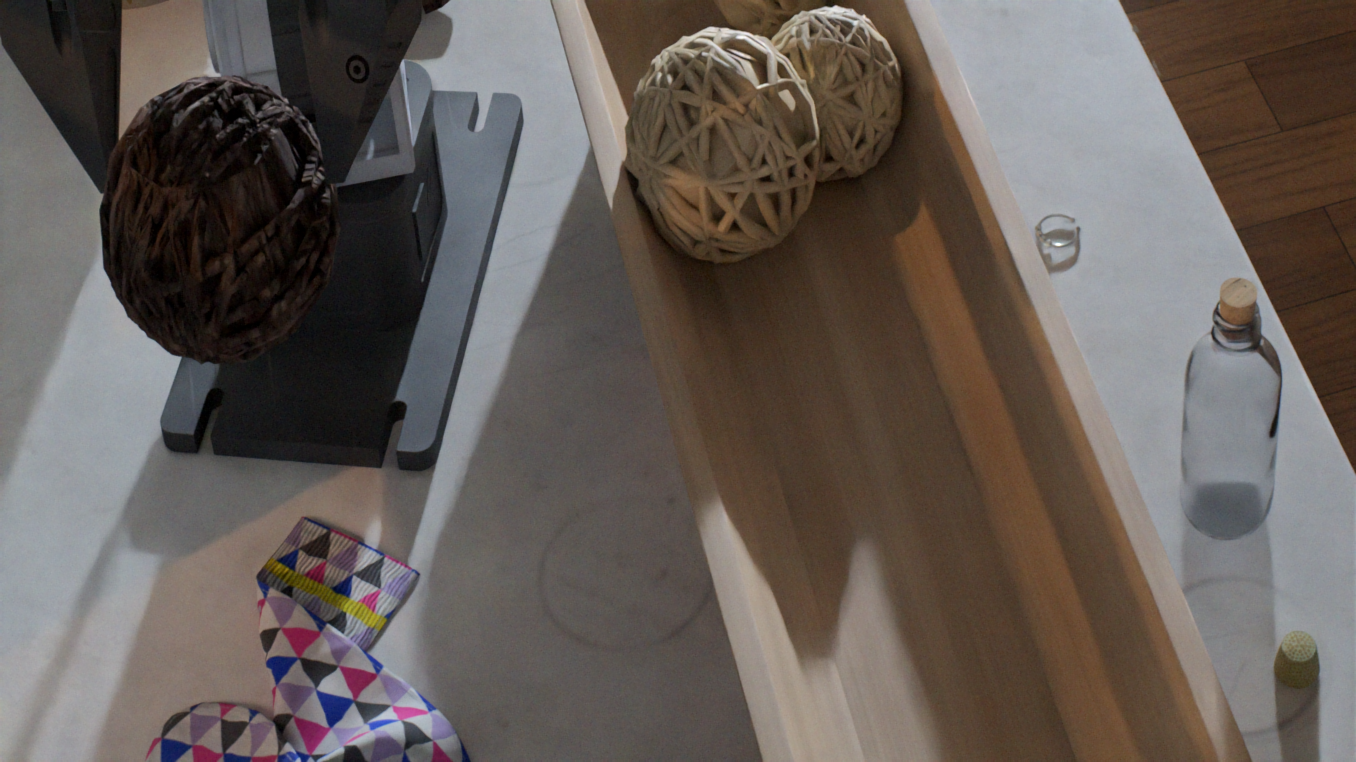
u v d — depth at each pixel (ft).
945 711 3.446
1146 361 3.873
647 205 4.022
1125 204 4.103
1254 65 7.308
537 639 3.698
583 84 4.148
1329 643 3.471
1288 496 3.655
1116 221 4.081
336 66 2.926
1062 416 3.570
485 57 4.580
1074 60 4.349
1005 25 4.435
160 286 2.943
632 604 3.715
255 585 3.842
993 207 3.826
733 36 3.953
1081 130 4.233
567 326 4.110
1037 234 4.073
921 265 3.994
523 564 3.796
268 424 4.007
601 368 4.038
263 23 3.798
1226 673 3.468
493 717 3.616
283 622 3.728
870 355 3.905
